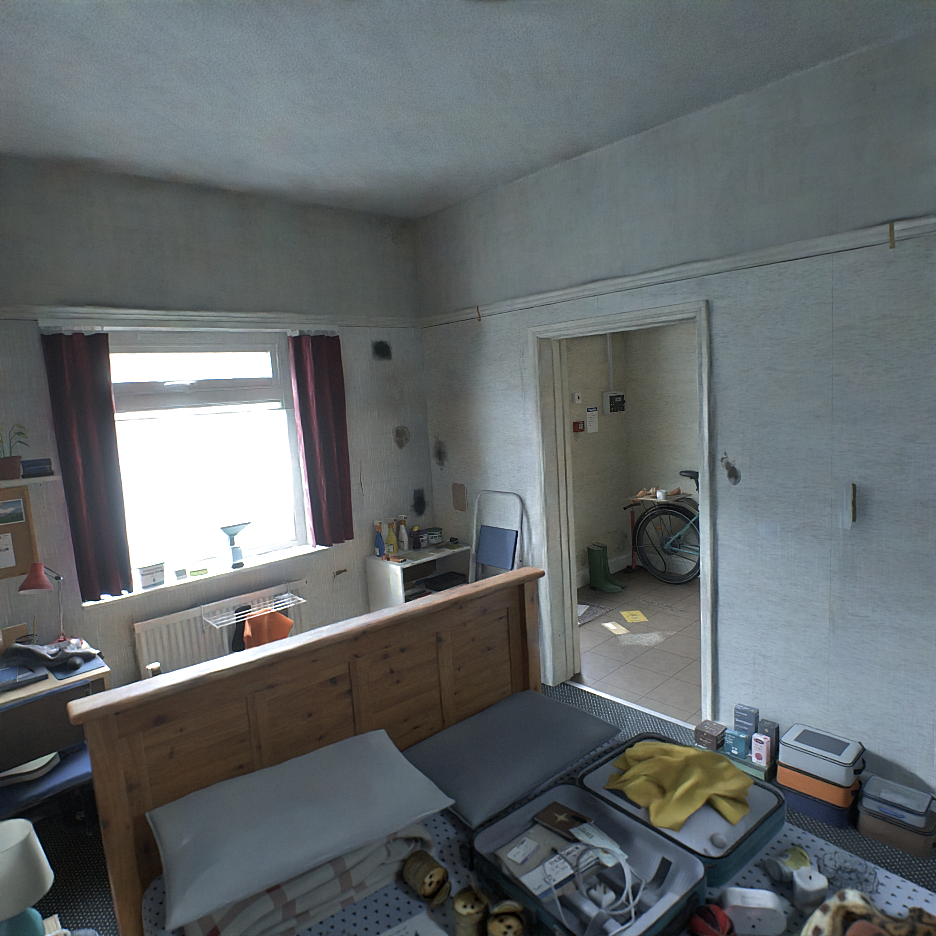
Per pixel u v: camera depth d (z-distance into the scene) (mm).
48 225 2680
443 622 2303
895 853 2187
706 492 2777
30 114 2243
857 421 2318
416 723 2266
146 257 2956
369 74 2152
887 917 1315
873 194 2183
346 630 2002
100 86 2092
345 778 1677
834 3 1873
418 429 4127
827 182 2284
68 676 2387
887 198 2154
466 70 2168
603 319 3052
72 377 2741
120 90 2130
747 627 2738
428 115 2507
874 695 2392
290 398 3640
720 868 1479
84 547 2735
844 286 2290
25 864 1449
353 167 3025
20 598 2678
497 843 1663
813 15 1935
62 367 2640
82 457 2784
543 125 2675
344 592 3799
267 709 1909
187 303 3096
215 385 3353
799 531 2524
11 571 2643
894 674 2332
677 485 5495
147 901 1592
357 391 3794
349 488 3642
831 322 2338
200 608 3123
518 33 1956
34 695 2266
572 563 3678
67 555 2793
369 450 3874
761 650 2704
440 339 3978
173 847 1468
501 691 2514
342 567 3782
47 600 2747
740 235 2541
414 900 1548
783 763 2469
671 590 5146
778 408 2523
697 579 5380
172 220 3027
